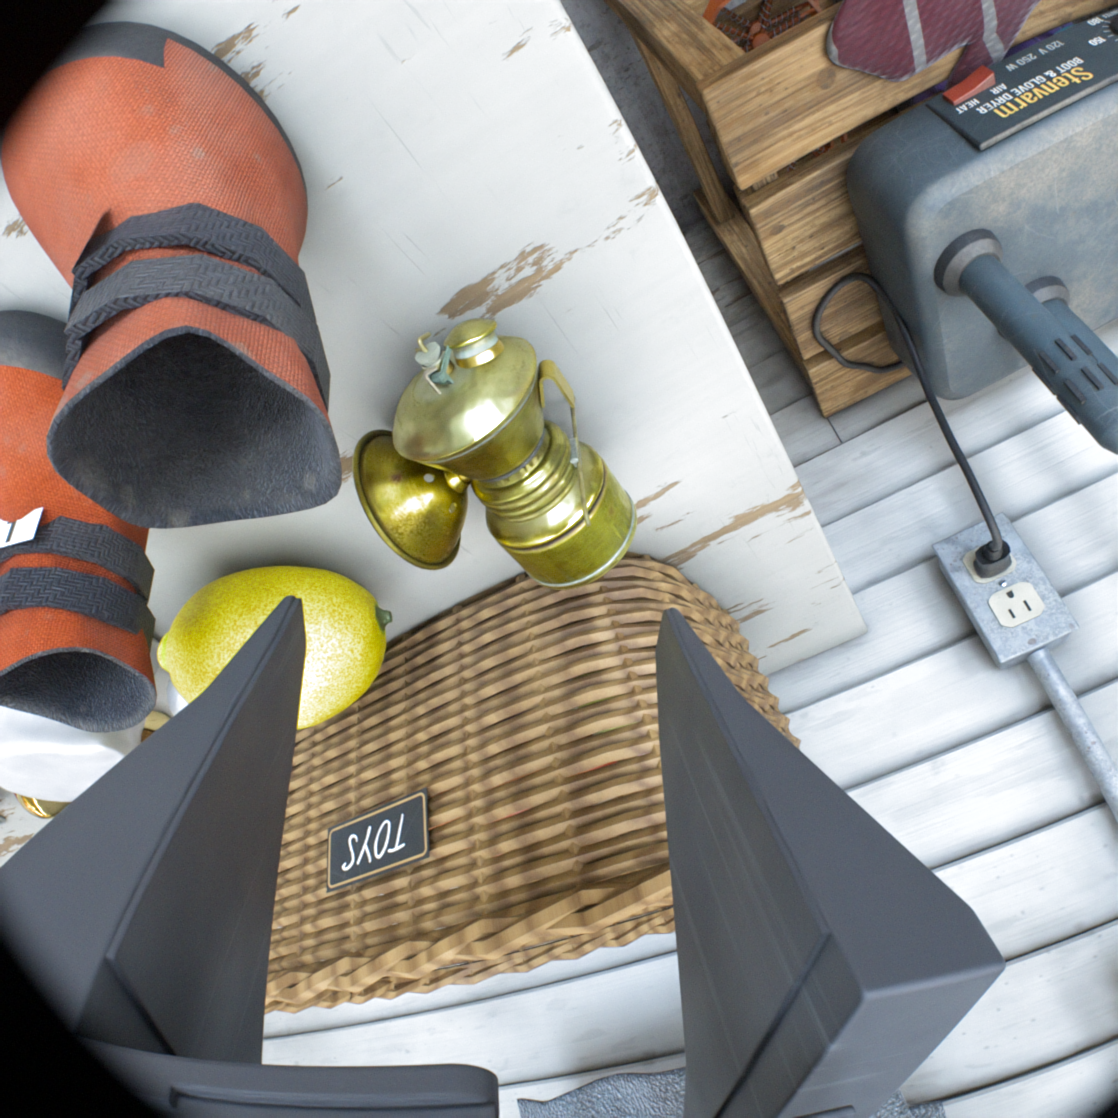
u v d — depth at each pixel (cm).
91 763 24.2
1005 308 36.5
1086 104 33.2
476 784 28.2
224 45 13.2
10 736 22.4
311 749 35.2
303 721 26.1
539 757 27.6
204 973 7.6
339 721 34.9
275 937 30.5
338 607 26.2
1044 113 33.7
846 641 54.2
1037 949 40.2
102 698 18.3
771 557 39.2
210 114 12.1
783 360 71.4
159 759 7.8
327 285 18.9
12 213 14.3
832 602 46.9
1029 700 47.3
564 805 26.0
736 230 77.8
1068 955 38.7
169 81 11.5
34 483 16.1
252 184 12.9
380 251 18.5
